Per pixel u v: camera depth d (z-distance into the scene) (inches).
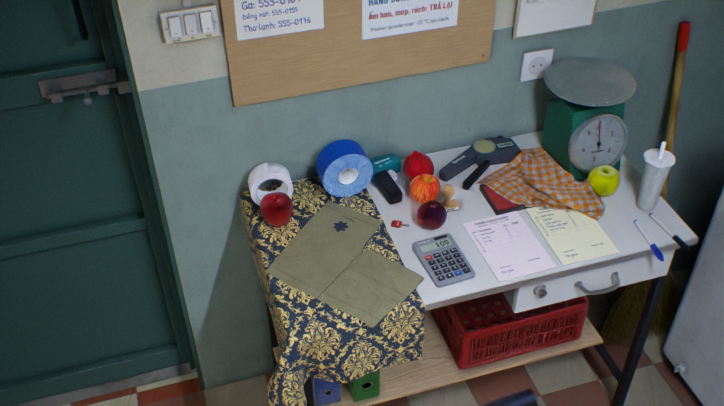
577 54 86.12
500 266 75.89
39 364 99.56
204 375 101.40
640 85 91.78
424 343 99.52
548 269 75.66
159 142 77.65
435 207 78.26
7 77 73.94
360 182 82.74
